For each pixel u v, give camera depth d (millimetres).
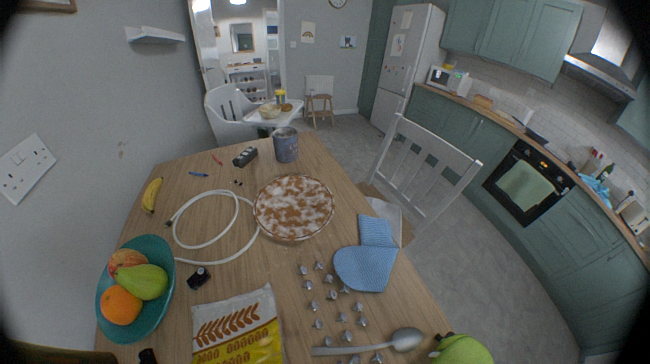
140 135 442
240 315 184
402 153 622
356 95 2744
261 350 142
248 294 221
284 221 336
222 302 205
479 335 513
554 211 537
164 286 185
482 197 1174
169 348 133
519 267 767
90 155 214
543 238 615
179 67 775
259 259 275
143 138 461
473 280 786
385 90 2013
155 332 143
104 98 249
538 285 595
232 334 155
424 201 1357
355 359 154
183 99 853
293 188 410
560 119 544
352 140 2131
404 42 1431
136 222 289
